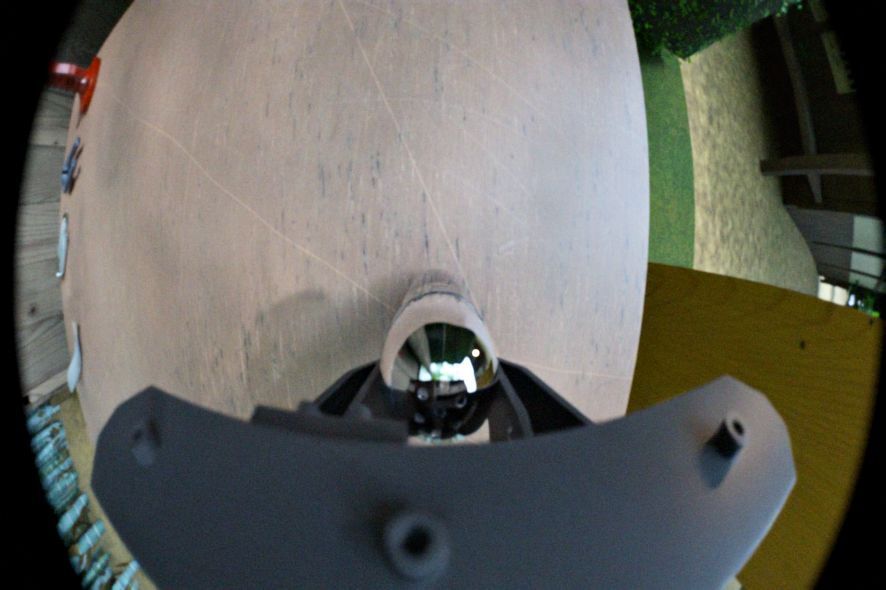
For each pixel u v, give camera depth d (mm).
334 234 153
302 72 137
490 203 157
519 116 151
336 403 73
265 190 145
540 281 165
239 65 130
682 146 942
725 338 375
